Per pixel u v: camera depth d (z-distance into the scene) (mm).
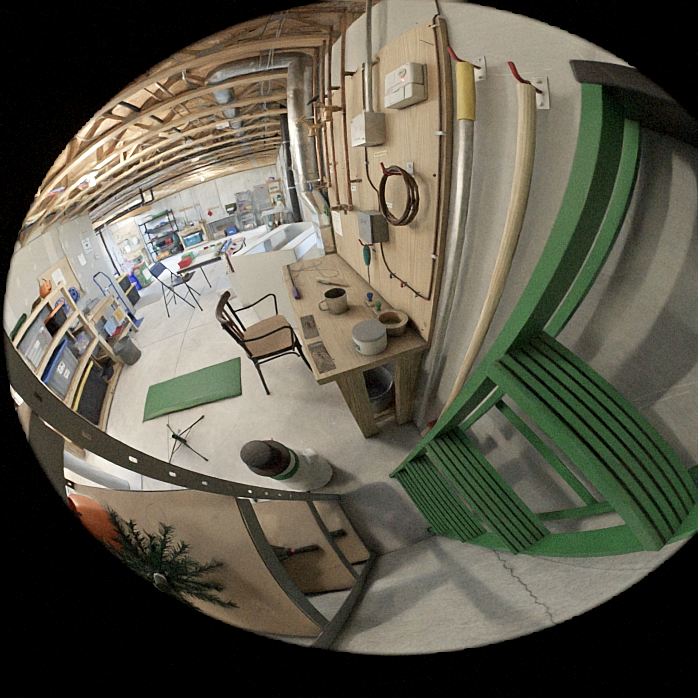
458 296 501
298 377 1597
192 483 186
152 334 1997
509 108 166
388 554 611
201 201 4767
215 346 1850
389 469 1067
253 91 782
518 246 308
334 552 389
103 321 1577
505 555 261
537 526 219
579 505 272
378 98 335
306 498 552
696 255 81
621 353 207
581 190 93
